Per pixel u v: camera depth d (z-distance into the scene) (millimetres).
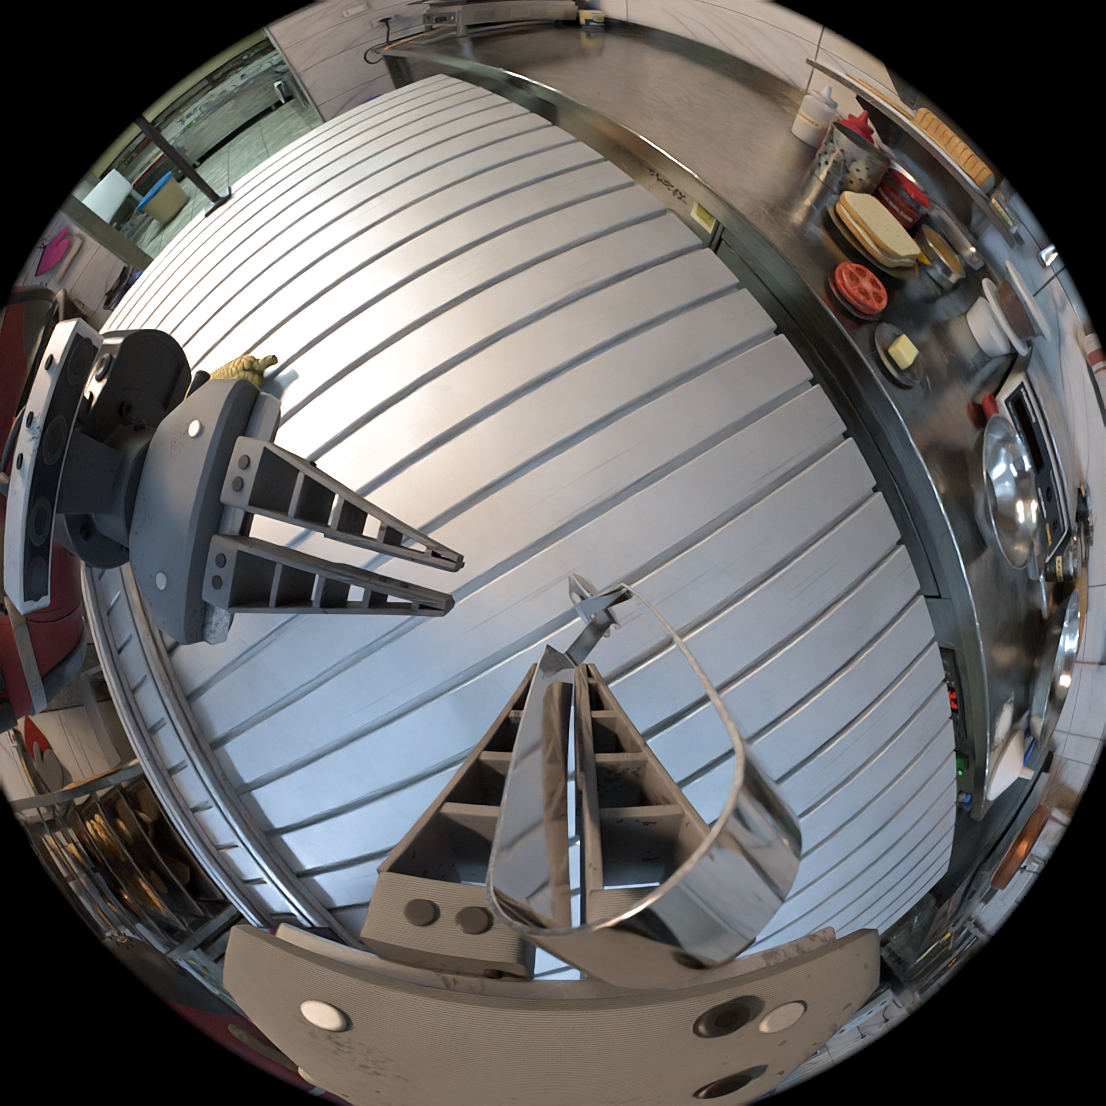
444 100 395
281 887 311
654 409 347
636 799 77
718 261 352
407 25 379
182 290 399
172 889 525
